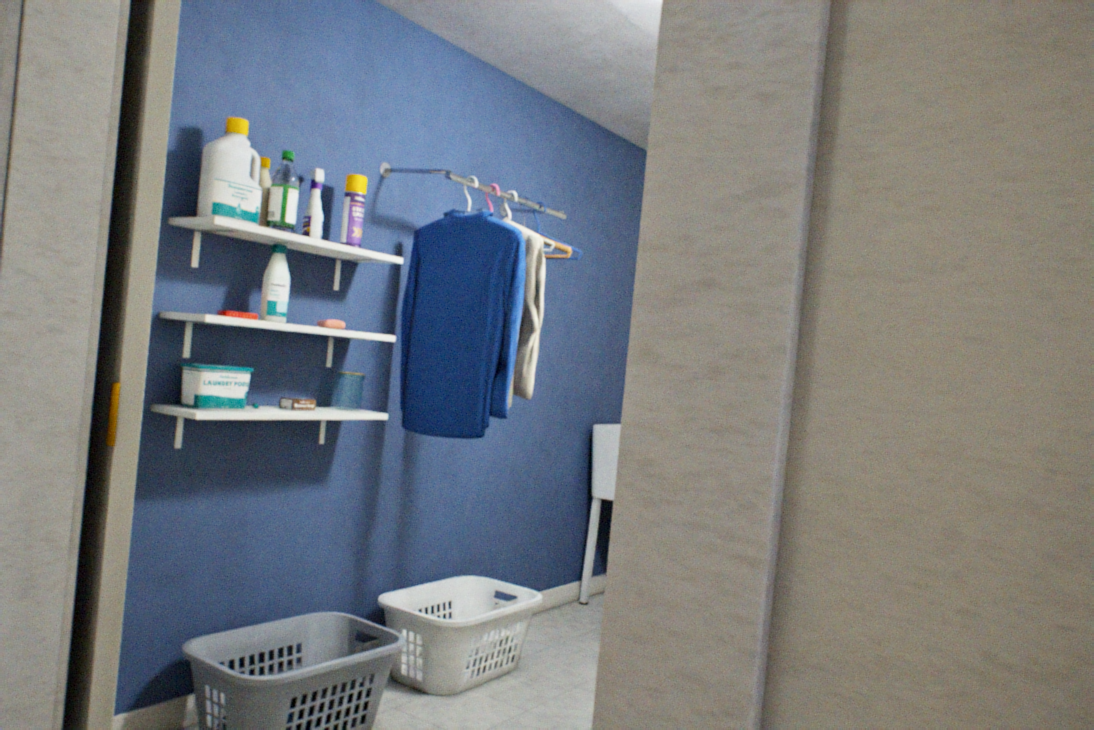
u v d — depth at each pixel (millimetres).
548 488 4024
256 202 2416
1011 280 484
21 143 1119
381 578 3159
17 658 1168
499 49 3253
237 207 2367
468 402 2879
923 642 500
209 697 2488
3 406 1127
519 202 3159
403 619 2971
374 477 3087
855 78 536
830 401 535
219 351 2525
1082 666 457
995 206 490
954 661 490
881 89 527
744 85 556
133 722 2386
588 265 4153
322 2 2727
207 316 2256
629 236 4457
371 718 2587
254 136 2563
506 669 3186
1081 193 468
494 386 2832
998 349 486
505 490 3746
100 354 1330
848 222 534
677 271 575
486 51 3288
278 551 2762
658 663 569
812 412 540
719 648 547
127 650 2365
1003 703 476
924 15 516
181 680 2510
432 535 3373
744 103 556
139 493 2356
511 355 2798
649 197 589
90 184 1196
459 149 3319
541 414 3927
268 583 2739
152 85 1253
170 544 2445
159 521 2412
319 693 2395
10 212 1115
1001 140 490
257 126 2568
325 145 2784
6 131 1108
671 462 571
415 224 3154
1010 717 474
